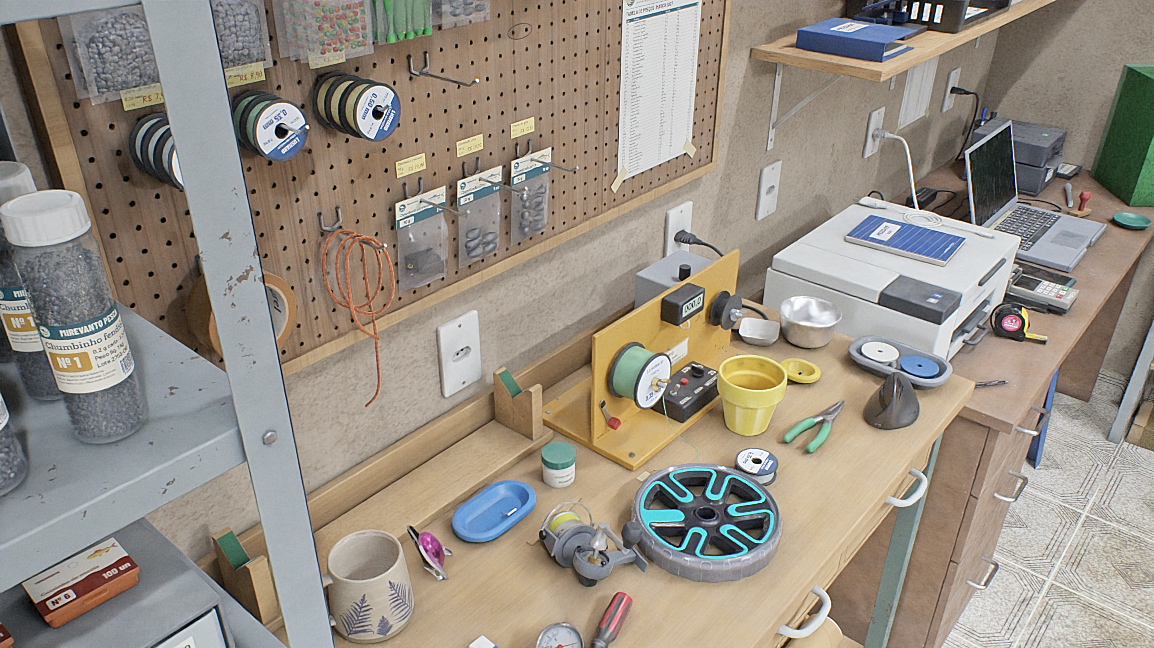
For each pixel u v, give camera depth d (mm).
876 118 2229
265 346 547
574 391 1457
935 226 1928
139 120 832
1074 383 2963
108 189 828
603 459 1325
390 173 1078
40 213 468
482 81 1144
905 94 2351
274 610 1040
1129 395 2685
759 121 1790
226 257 506
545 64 1223
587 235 1470
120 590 631
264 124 867
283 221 985
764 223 1964
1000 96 2849
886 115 2300
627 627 1054
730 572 1108
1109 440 2776
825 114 2016
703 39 1499
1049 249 2182
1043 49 2718
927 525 1813
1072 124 2745
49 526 483
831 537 1186
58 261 500
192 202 479
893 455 1337
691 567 1107
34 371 567
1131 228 2322
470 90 1133
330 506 1184
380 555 1080
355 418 1202
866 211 2002
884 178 2443
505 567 1136
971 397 1664
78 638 599
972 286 1698
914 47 1673
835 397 1468
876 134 2237
